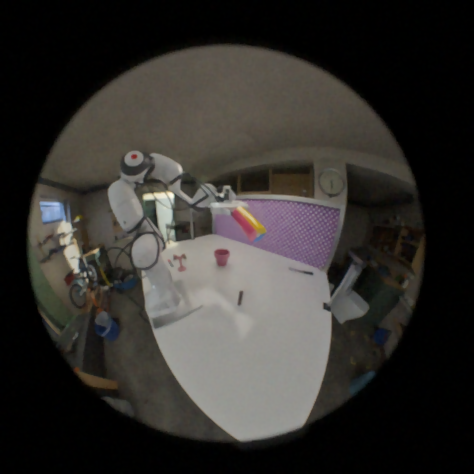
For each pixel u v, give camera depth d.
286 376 0.098
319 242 0.686
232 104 0.276
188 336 0.282
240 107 0.303
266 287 0.587
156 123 0.334
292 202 0.799
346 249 1.739
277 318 0.363
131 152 0.136
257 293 0.543
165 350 0.195
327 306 0.318
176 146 0.822
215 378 0.128
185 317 0.371
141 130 0.332
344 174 0.380
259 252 1.116
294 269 0.748
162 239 0.349
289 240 0.921
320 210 0.616
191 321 0.356
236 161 1.398
